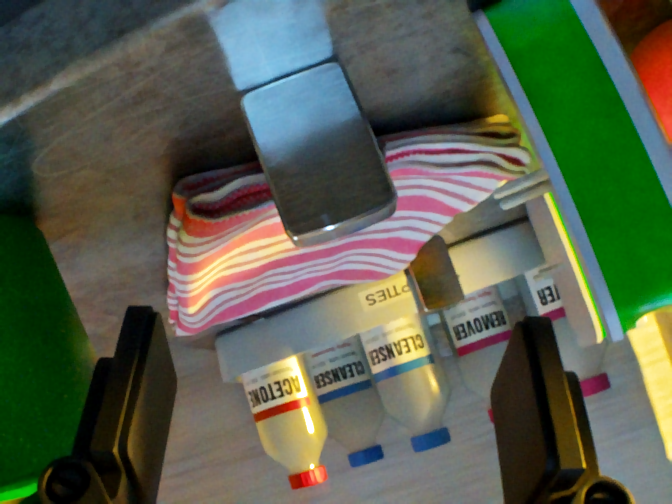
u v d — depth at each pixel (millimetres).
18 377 217
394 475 721
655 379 624
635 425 630
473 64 233
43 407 216
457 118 281
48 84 178
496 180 299
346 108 203
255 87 211
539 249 502
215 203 255
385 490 724
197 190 260
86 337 250
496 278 513
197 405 809
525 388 130
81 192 248
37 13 181
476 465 690
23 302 229
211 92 206
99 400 141
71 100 186
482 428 689
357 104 202
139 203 276
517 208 476
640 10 215
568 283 424
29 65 180
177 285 348
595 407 646
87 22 174
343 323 558
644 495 623
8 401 213
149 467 143
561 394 122
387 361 561
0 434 210
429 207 349
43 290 237
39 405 216
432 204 345
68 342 234
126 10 169
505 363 146
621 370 638
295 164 205
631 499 109
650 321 628
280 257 381
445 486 701
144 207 281
